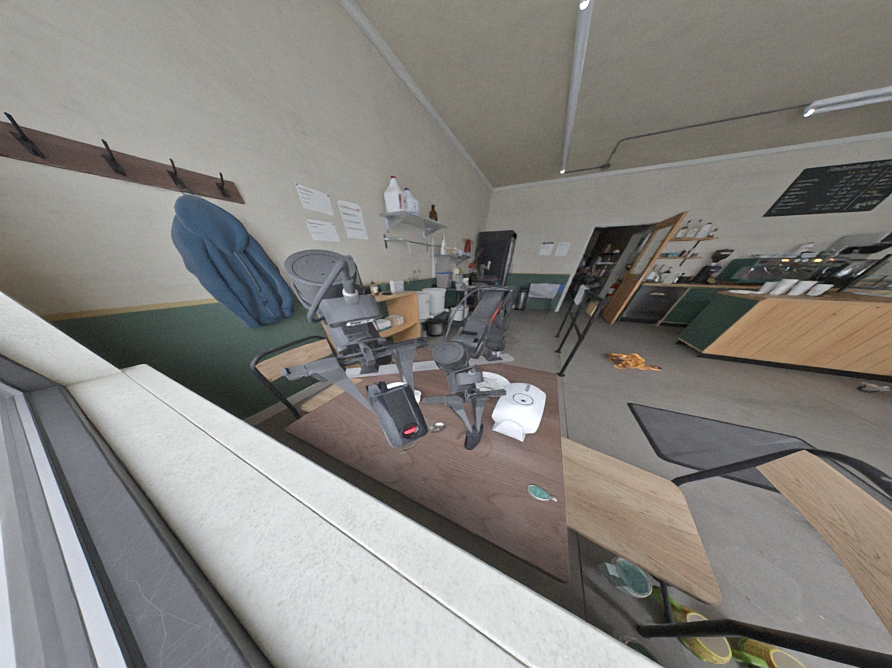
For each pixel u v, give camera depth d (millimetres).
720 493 921
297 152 1069
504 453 451
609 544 477
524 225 3804
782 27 1169
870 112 1813
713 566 697
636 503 559
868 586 295
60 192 606
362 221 1536
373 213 1603
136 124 674
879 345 1683
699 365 2099
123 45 620
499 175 3123
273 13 856
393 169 1642
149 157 712
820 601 625
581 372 1953
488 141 2262
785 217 2624
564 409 1466
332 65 1086
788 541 761
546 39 1236
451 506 352
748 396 1605
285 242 1145
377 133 1428
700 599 399
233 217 850
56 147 576
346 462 429
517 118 1905
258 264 1008
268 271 1031
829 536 351
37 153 554
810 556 722
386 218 1724
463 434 501
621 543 479
